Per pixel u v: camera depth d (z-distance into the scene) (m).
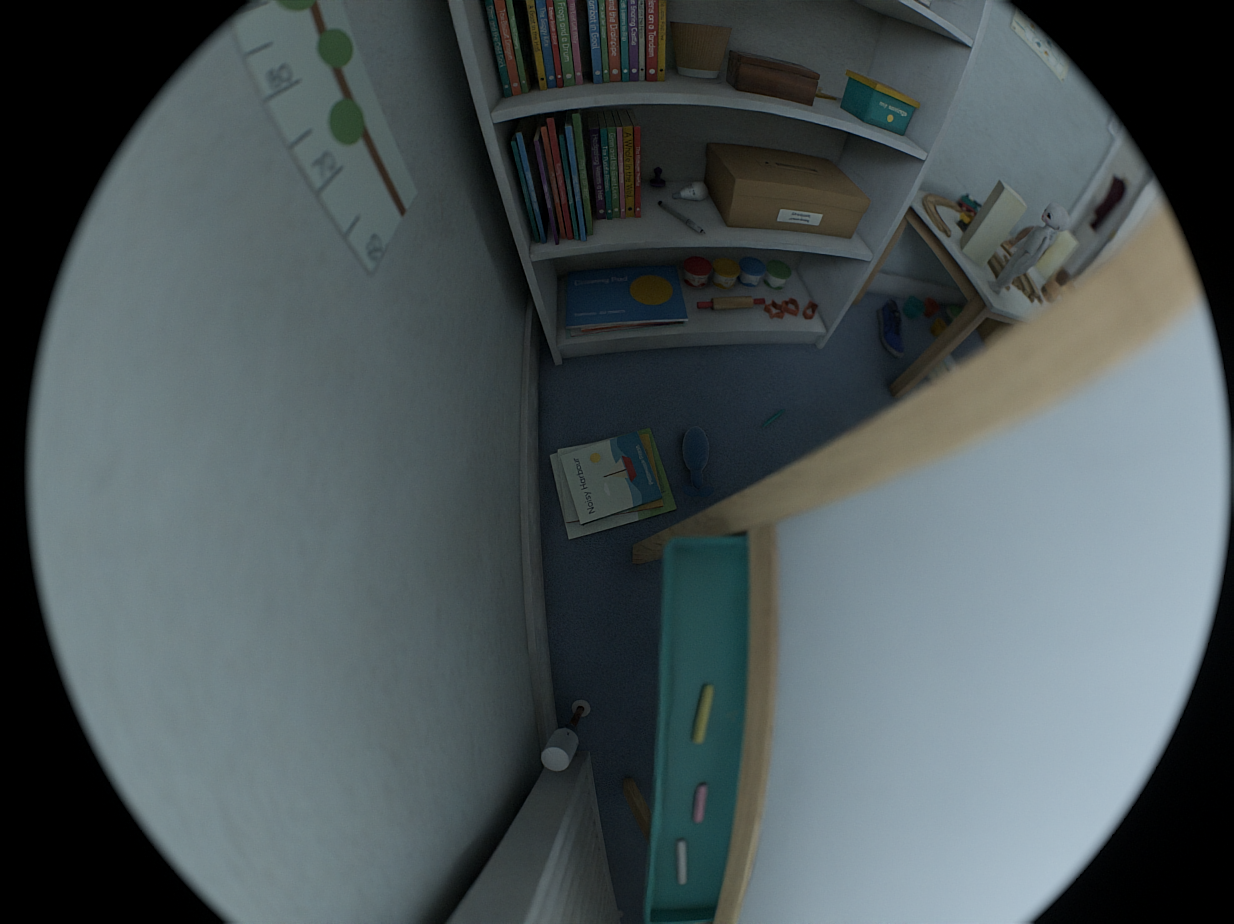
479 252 0.517
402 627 0.262
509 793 0.361
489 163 0.525
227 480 0.111
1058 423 0.073
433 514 0.354
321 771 0.116
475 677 0.377
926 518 0.145
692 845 0.242
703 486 0.749
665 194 0.633
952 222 0.521
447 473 0.398
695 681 0.308
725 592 0.336
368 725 0.179
